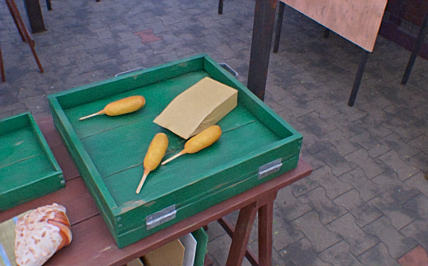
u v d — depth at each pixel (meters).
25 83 2.786
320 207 2.090
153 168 1.008
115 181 0.991
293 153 1.098
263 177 1.079
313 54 3.282
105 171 1.014
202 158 1.066
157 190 0.976
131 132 1.130
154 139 1.049
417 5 3.711
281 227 1.984
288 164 1.111
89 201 1.018
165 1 3.919
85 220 0.974
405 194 2.185
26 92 2.709
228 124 1.177
